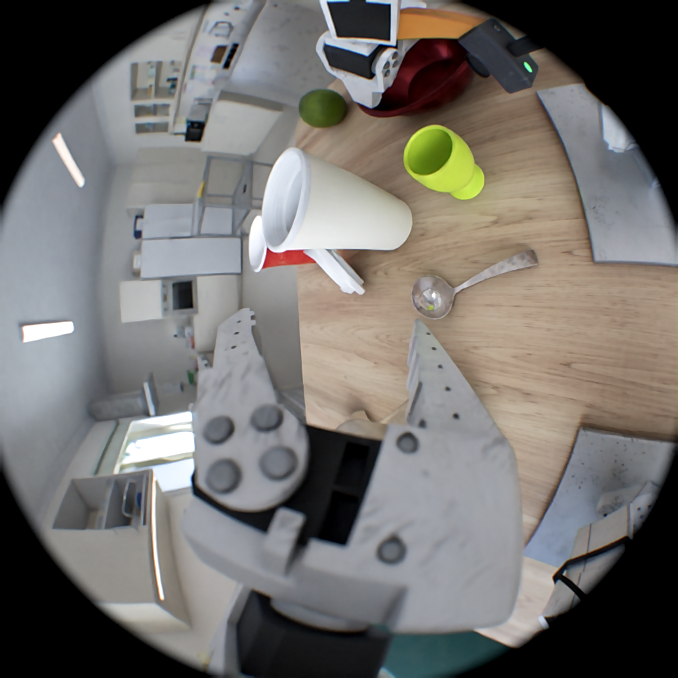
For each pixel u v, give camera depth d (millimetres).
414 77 158
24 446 550
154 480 1027
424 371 68
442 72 130
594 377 101
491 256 163
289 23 516
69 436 1316
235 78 773
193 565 715
